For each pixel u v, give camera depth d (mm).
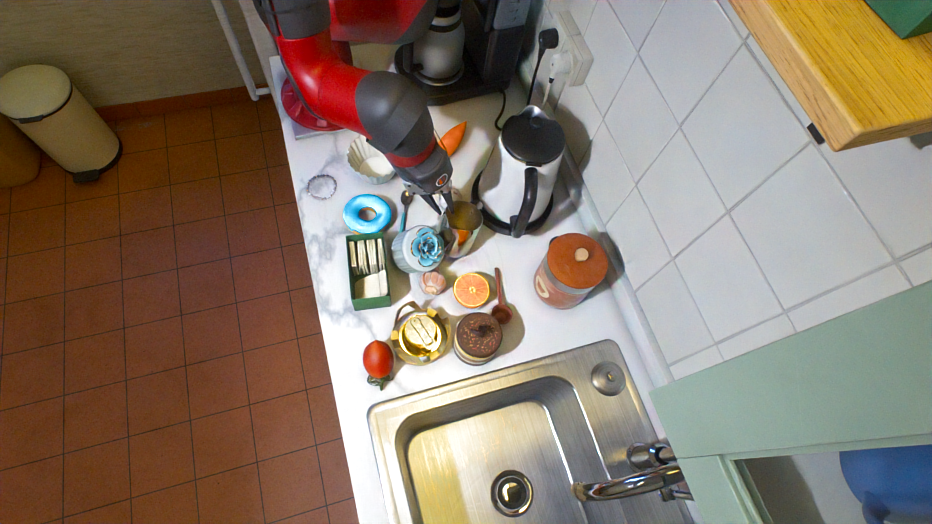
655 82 755
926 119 307
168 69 1990
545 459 1021
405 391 888
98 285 1837
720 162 665
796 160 556
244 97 2214
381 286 918
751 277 659
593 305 990
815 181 539
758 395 282
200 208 2002
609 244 992
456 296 936
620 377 924
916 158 441
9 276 1820
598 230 1003
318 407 1735
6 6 1615
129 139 2101
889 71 318
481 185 1002
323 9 622
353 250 935
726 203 672
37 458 1593
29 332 1747
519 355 934
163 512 1565
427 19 802
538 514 978
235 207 2018
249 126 2184
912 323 193
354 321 932
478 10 1051
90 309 1799
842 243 526
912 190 450
